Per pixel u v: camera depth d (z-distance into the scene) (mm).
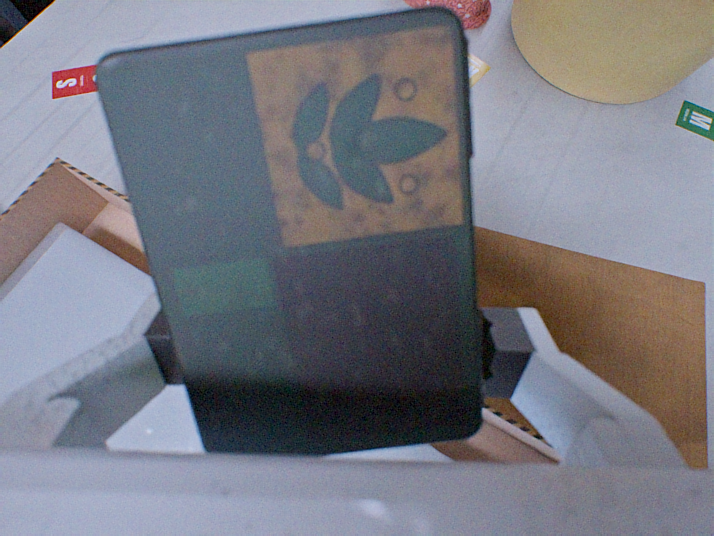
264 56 64
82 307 255
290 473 55
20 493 50
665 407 266
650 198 319
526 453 254
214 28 368
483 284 292
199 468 55
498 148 331
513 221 310
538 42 332
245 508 50
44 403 69
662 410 266
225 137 67
